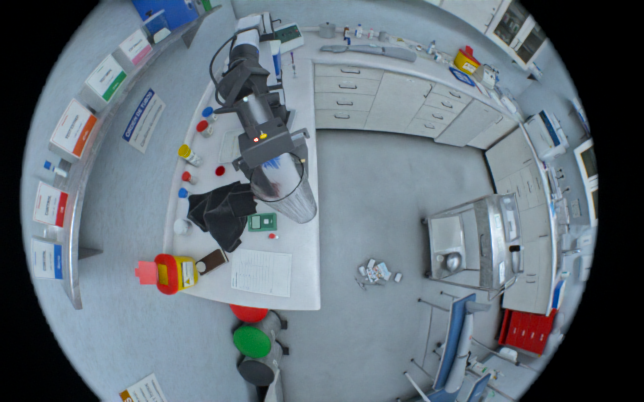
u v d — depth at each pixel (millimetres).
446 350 661
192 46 485
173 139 550
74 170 107
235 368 762
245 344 801
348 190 1523
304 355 1120
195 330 552
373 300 1253
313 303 483
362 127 1557
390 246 1376
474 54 736
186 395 268
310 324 1213
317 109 1334
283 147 208
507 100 737
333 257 1371
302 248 533
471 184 1510
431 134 1521
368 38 923
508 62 528
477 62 699
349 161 1601
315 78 1009
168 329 392
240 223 539
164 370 260
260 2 660
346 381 1004
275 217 543
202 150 649
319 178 1560
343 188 1529
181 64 467
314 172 604
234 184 571
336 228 1436
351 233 1420
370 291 1277
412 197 1489
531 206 786
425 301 1121
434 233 1217
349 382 997
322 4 717
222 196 571
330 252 1383
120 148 289
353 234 1417
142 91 318
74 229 82
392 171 1565
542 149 534
